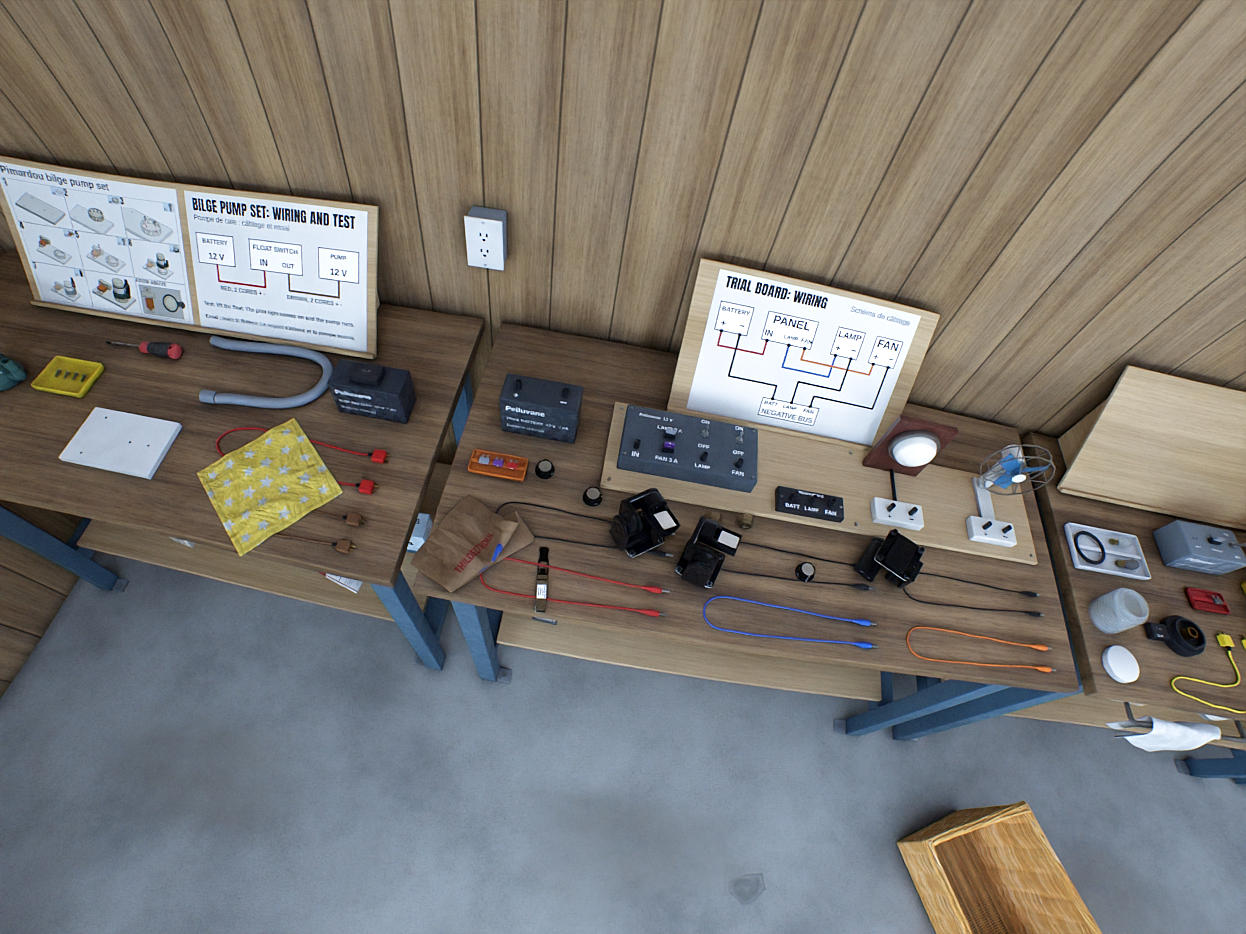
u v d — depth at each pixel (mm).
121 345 1213
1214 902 1637
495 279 1279
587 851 1566
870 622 1069
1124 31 708
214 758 1563
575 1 788
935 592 1126
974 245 1017
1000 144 856
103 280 1213
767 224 1067
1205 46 710
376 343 1257
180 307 1235
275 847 1470
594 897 1504
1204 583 1209
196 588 1812
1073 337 1143
